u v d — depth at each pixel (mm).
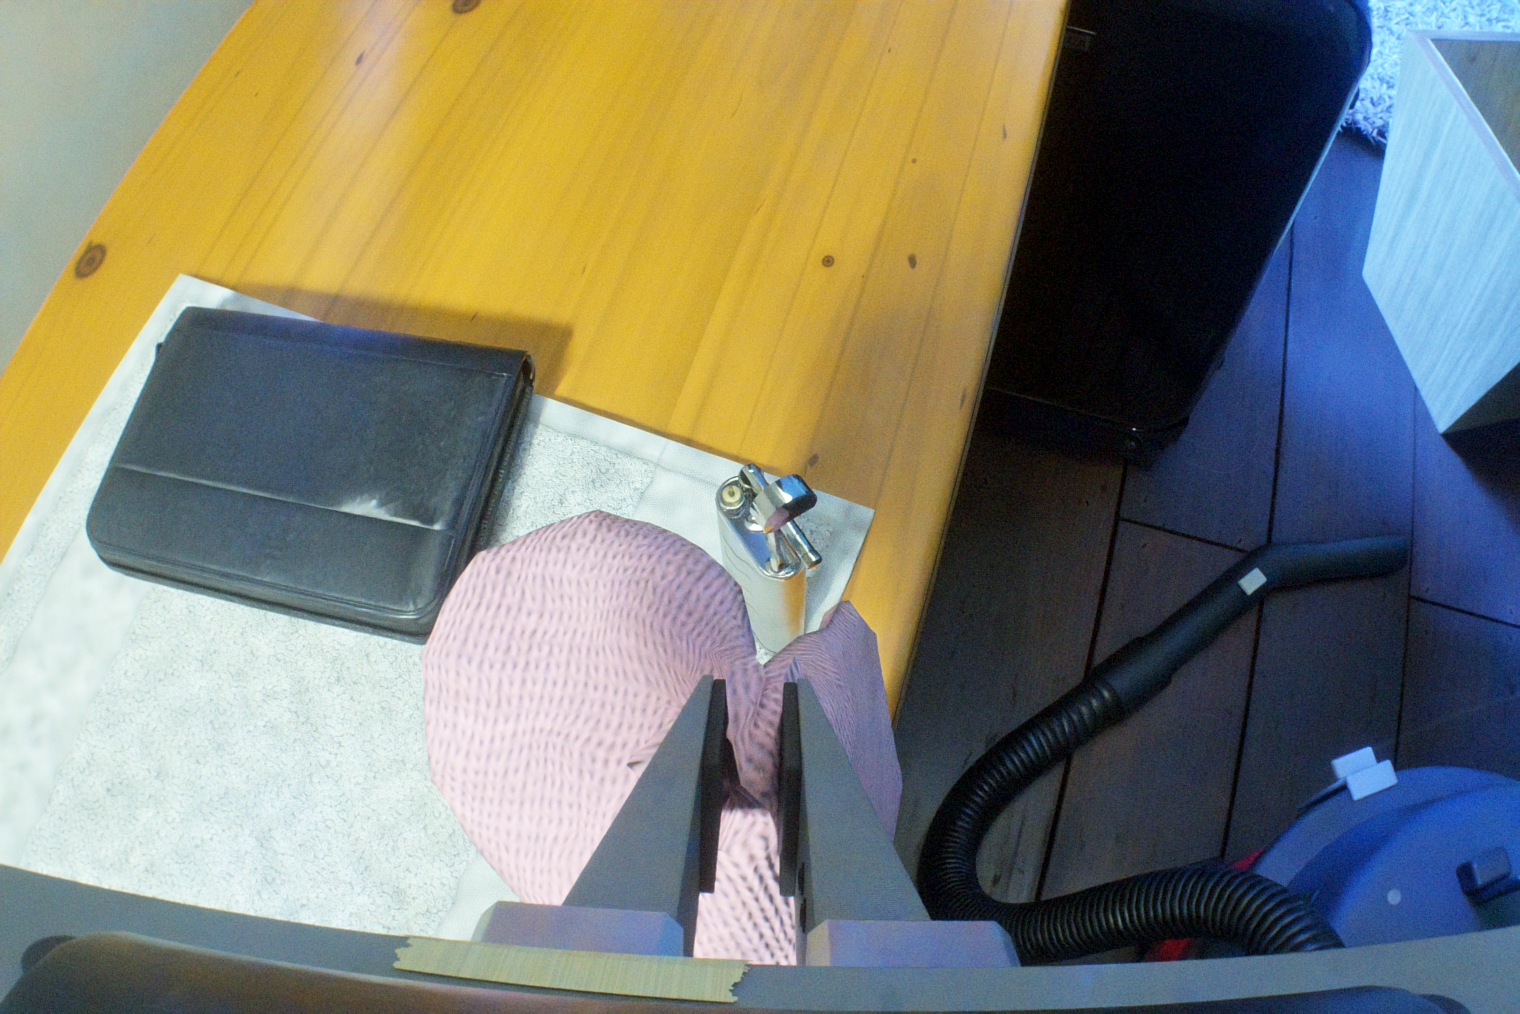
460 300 419
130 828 327
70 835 325
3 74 404
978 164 447
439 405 361
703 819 148
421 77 471
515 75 470
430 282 422
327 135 458
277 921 77
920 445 392
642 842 118
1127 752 914
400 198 441
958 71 470
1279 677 940
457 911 321
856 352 408
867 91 464
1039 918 688
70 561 368
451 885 324
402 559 338
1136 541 995
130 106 499
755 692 170
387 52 480
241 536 340
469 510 348
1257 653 950
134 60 490
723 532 321
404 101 465
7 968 64
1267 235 718
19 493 384
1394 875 556
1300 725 921
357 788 336
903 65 471
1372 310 1108
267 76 476
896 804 342
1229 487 1018
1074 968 79
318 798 334
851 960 90
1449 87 843
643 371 405
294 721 345
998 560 989
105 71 471
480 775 193
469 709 196
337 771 338
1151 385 893
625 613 194
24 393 404
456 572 342
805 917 120
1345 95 605
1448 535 997
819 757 145
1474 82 912
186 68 533
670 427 395
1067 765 918
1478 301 901
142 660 352
